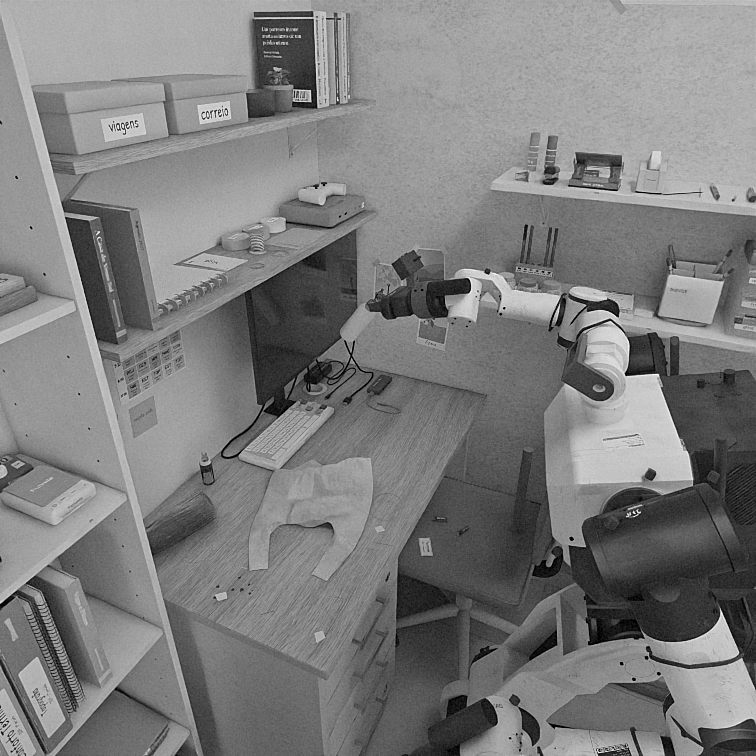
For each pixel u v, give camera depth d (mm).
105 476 987
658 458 750
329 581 1276
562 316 1309
